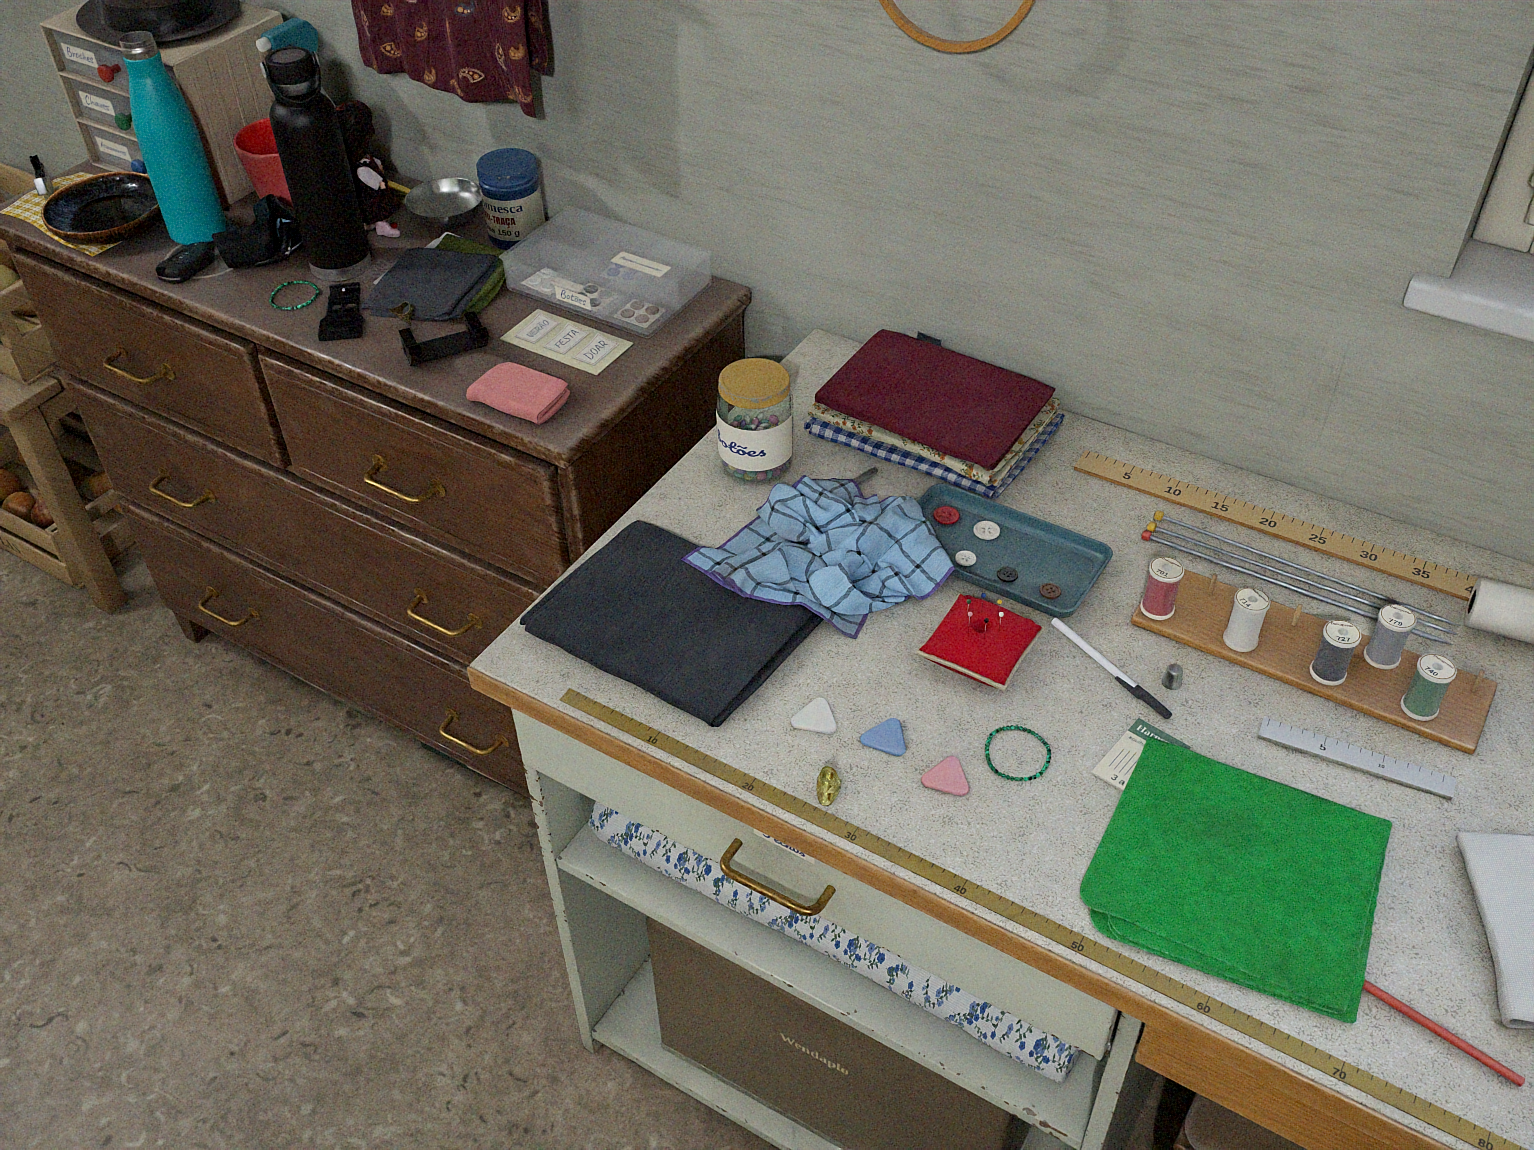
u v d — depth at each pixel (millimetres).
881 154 1524
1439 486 1411
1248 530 1447
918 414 1508
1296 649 1315
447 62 1662
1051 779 1226
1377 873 1139
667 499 1499
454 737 1982
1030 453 1524
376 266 1763
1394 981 1083
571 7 1628
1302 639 1324
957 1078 1383
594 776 1363
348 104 1712
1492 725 1259
